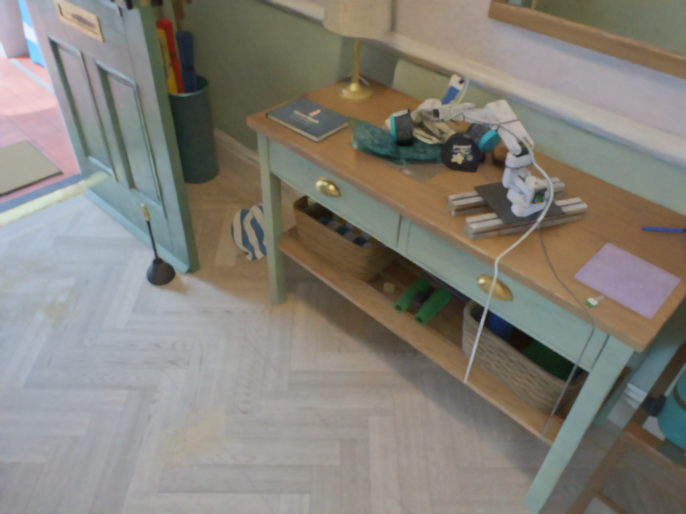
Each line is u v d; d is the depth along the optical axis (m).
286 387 1.958
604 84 1.423
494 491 1.703
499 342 1.517
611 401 1.783
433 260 1.465
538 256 1.290
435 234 1.415
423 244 1.464
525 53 1.533
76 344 2.068
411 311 1.819
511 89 1.587
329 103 1.823
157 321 2.164
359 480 1.715
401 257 2.014
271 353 2.067
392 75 1.904
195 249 2.305
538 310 1.289
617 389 1.744
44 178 2.838
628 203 1.459
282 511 1.637
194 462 1.741
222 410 1.881
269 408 1.893
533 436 1.847
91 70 2.078
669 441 1.285
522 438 1.840
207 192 2.806
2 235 2.510
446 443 1.818
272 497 1.667
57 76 2.330
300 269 2.409
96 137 2.376
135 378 1.965
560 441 1.436
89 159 2.532
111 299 2.242
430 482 1.718
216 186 2.847
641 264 1.280
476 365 1.665
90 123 2.348
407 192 1.463
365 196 1.541
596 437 1.852
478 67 1.647
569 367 1.568
